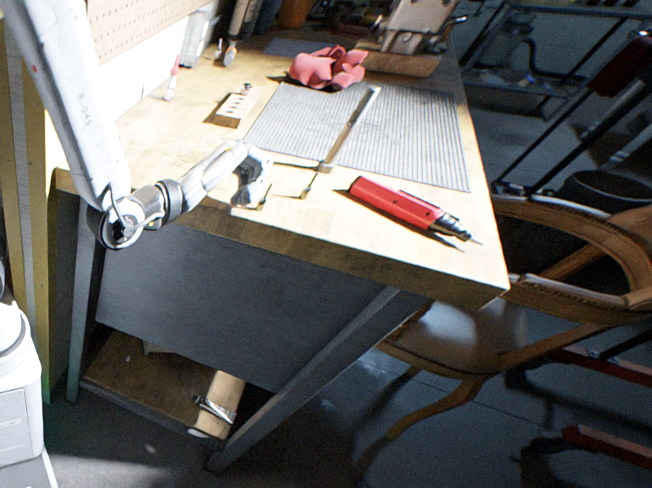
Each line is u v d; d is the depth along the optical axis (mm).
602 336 1620
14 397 745
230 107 790
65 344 1260
